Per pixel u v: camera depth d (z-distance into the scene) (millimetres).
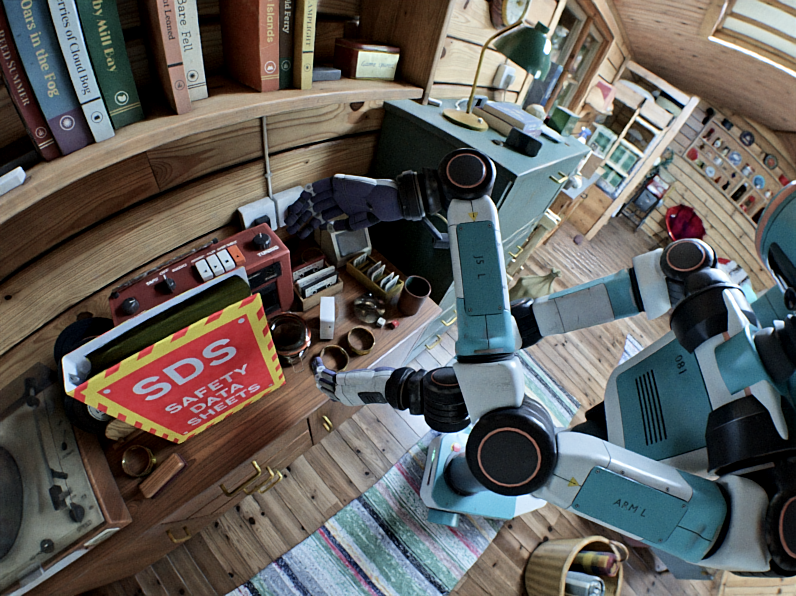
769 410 142
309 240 819
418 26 350
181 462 437
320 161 655
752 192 1806
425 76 404
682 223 2671
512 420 254
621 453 226
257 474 557
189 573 809
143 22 194
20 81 108
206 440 491
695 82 1407
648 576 946
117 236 423
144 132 216
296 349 544
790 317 138
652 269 349
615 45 1159
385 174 760
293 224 391
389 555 986
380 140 701
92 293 461
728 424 181
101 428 405
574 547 843
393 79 423
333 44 430
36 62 107
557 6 629
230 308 309
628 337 1924
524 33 367
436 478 989
